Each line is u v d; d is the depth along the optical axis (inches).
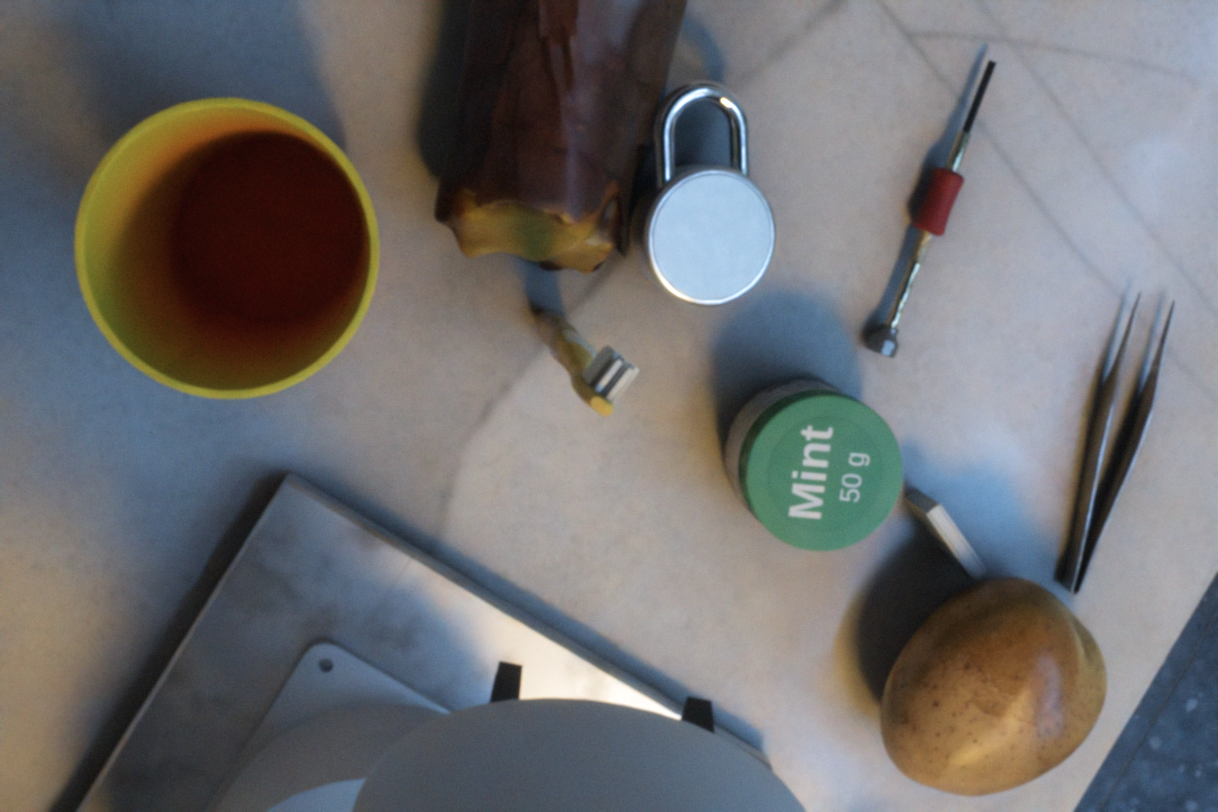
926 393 23.16
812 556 23.32
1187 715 65.68
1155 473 23.76
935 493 23.40
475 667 22.37
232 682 22.00
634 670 23.27
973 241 22.90
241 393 17.09
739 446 21.92
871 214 22.67
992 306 23.08
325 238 21.72
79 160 21.30
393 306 22.08
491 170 19.99
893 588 23.54
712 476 22.97
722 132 22.25
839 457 21.38
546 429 22.59
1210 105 23.01
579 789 8.72
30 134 21.17
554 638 22.49
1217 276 23.41
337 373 22.13
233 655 21.95
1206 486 23.89
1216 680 65.59
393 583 22.06
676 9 20.57
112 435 21.90
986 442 23.37
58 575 22.09
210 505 22.20
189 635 21.86
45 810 22.57
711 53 22.07
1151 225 23.18
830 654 23.58
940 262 22.89
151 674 22.46
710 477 22.97
